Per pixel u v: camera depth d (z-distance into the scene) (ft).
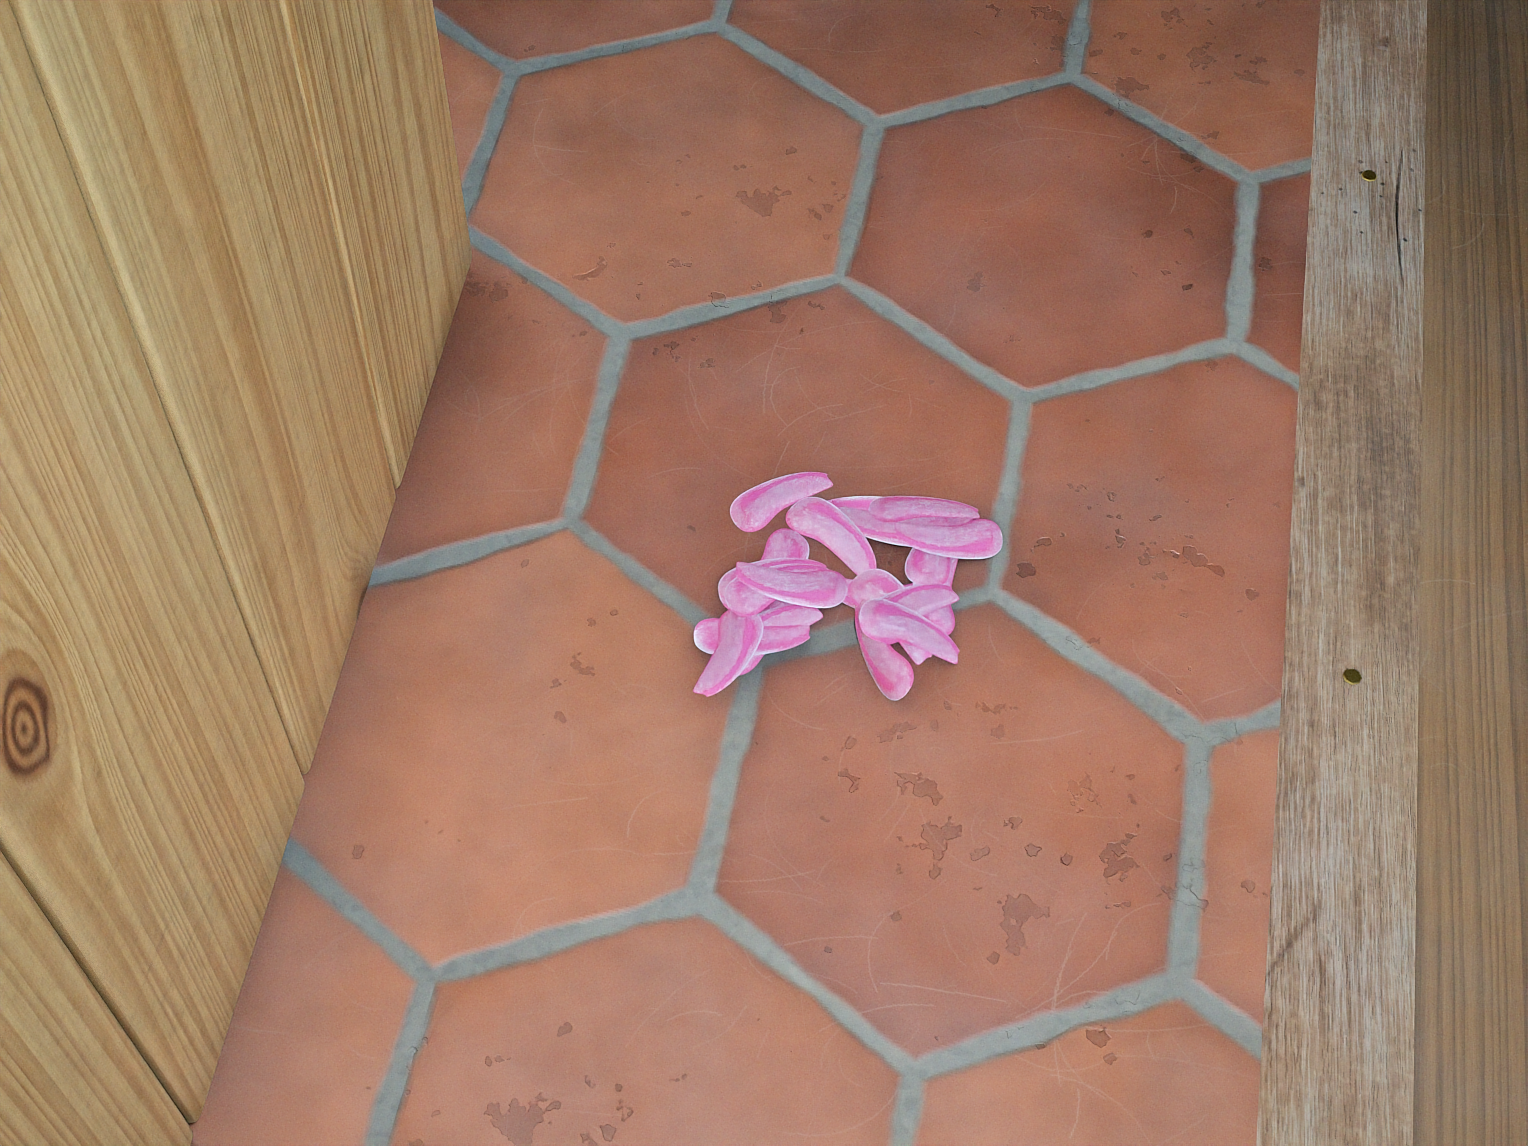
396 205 2.260
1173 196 2.783
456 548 2.441
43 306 1.416
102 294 1.511
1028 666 2.361
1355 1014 2.120
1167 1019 2.123
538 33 2.947
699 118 2.854
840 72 2.910
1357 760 2.288
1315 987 2.136
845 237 2.732
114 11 1.465
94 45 1.440
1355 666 2.357
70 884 1.603
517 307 2.655
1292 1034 2.110
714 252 2.714
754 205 2.763
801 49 2.936
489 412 2.557
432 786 2.262
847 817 2.248
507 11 2.972
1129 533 2.468
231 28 1.696
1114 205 2.772
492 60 2.914
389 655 2.356
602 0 2.988
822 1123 2.056
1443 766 2.295
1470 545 2.465
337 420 2.149
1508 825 2.255
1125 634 2.387
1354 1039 2.105
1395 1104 2.072
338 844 2.221
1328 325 2.650
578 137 2.830
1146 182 2.798
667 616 2.392
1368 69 2.918
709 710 2.322
